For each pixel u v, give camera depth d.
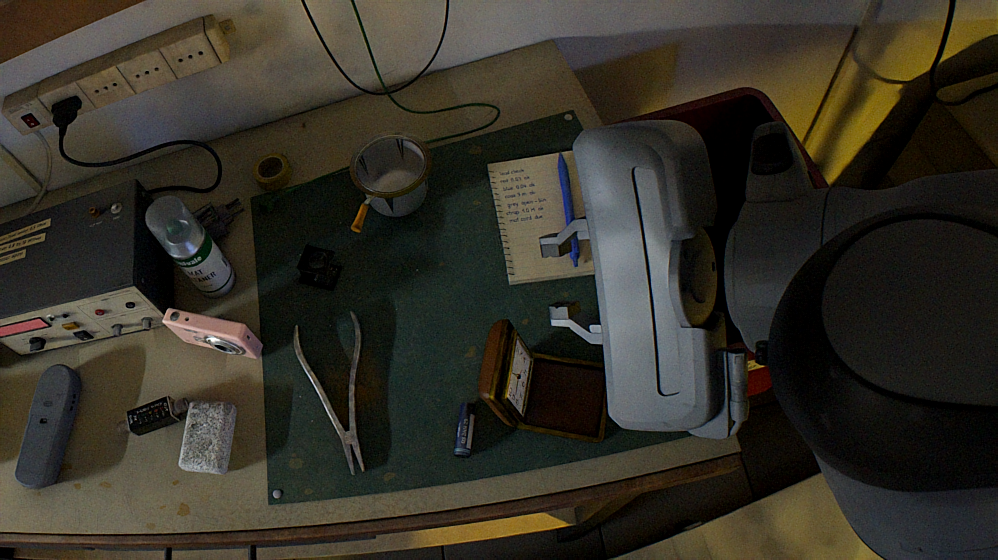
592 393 0.447
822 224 0.190
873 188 0.765
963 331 0.087
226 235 0.766
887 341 0.105
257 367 0.648
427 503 0.483
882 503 0.115
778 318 0.154
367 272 0.636
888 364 0.103
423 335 0.567
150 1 0.690
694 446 0.378
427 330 0.567
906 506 0.106
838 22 0.530
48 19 0.700
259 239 0.734
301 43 0.719
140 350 0.738
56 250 0.745
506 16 0.645
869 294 0.114
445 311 0.567
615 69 0.678
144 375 0.716
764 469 0.829
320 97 0.788
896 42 0.522
